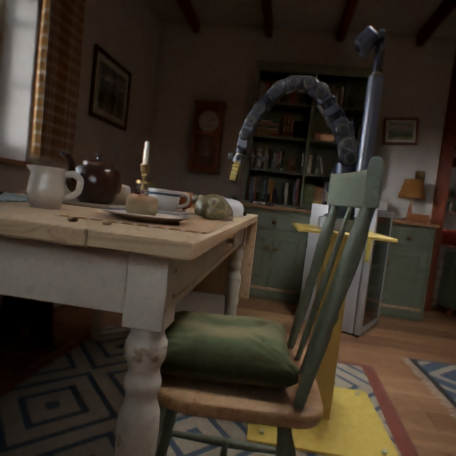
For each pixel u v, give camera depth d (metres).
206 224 0.939
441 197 3.639
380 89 1.412
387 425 1.602
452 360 2.461
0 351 1.885
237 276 1.981
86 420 1.408
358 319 2.695
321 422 1.542
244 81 3.855
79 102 2.615
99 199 1.147
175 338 0.842
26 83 2.138
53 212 0.826
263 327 0.959
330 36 3.726
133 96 3.470
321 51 3.743
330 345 1.548
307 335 0.983
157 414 0.693
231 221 1.215
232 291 1.980
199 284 2.087
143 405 0.675
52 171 0.895
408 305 3.323
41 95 2.027
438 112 3.627
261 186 3.685
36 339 2.011
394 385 2.001
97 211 1.000
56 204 0.914
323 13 3.397
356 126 3.722
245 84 3.855
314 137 3.602
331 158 3.768
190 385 0.799
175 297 0.711
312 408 0.759
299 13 3.444
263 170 3.641
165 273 0.647
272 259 3.461
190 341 0.826
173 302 0.701
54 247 0.680
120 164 3.368
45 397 1.525
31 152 2.071
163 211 0.982
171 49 3.940
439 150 3.642
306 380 0.743
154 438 0.688
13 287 0.694
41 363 1.797
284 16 3.530
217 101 3.902
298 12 3.428
